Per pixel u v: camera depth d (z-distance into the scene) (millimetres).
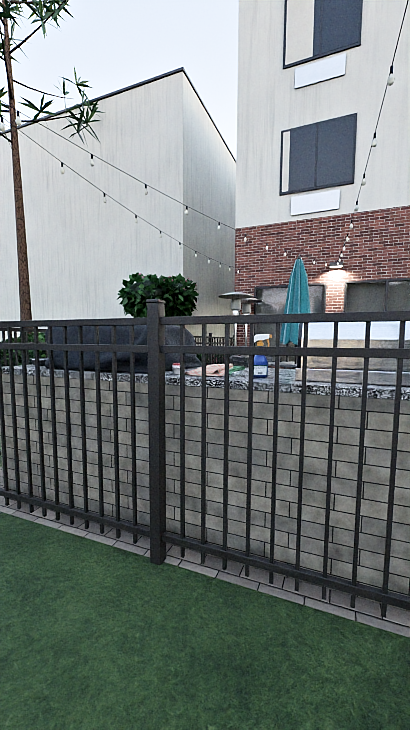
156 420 1483
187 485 1636
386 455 1272
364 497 1318
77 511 1752
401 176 6874
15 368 2052
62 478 1974
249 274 8318
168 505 1691
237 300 7019
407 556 1276
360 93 7024
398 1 6624
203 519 1460
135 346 1510
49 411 1965
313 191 7561
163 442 1525
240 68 7945
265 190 7977
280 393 1412
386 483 1281
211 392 1538
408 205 6872
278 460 1442
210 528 1607
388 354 1112
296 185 7660
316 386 1351
